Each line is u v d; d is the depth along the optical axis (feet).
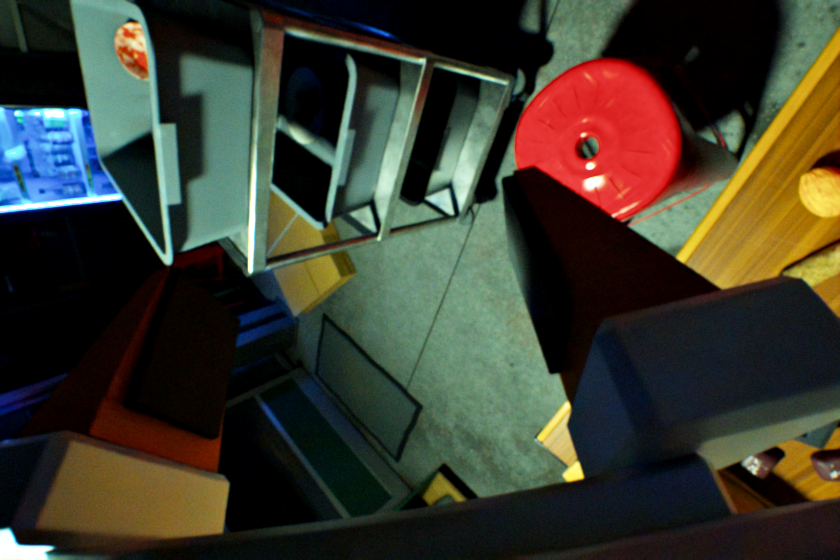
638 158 1.968
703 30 2.670
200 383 0.203
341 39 1.834
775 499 1.156
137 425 0.164
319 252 2.633
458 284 5.012
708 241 1.121
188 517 0.174
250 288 9.414
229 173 1.975
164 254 1.992
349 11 5.006
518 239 0.183
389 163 2.826
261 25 1.535
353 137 2.400
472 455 5.707
